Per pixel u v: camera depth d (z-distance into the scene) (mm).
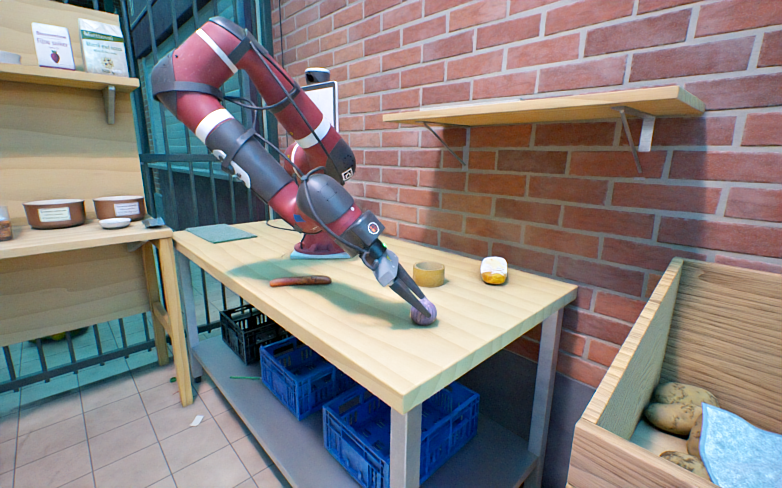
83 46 1399
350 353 662
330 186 704
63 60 1378
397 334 733
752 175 749
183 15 3009
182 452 1364
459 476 1046
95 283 1690
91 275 1675
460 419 1223
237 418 1541
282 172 825
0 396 1659
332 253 1250
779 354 732
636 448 465
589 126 957
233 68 807
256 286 984
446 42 1236
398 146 1475
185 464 1312
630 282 941
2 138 1412
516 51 1068
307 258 1243
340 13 1613
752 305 750
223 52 771
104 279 1711
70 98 1524
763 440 659
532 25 1024
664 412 753
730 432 659
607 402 536
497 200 1185
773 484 558
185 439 1425
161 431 1464
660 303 708
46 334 1602
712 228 807
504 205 1169
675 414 741
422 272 985
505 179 1153
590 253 1002
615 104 670
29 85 1436
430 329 756
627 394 634
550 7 984
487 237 1236
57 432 1453
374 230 694
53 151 1516
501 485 1019
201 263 1251
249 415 1277
